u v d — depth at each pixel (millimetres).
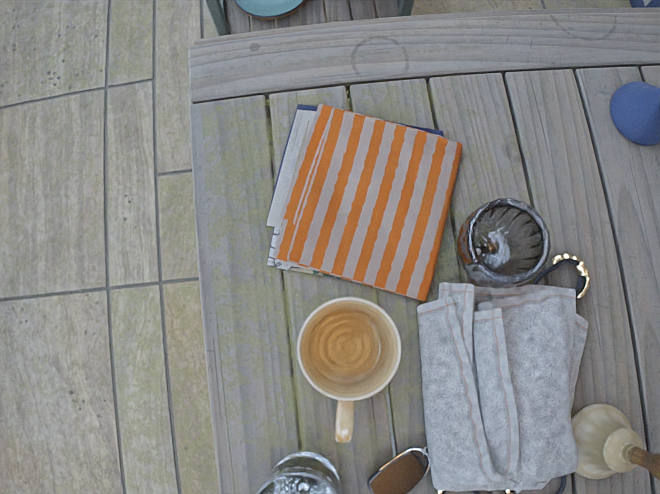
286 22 1139
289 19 1141
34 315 1267
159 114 1362
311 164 538
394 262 518
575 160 547
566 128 554
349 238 521
